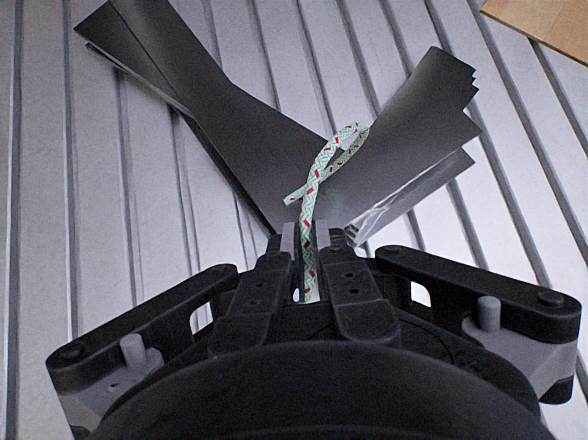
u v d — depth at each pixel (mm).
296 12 400
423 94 322
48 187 316
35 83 348
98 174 322
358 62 382
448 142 302
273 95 366
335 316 82
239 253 304
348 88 357
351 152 252
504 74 375
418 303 130
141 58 324
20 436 259
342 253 130
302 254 174
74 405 90
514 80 366
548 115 355
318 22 381
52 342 279
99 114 340
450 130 306
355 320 78
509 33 385
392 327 74
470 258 309
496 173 345
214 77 314
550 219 322
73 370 88
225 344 75
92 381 91
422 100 320
